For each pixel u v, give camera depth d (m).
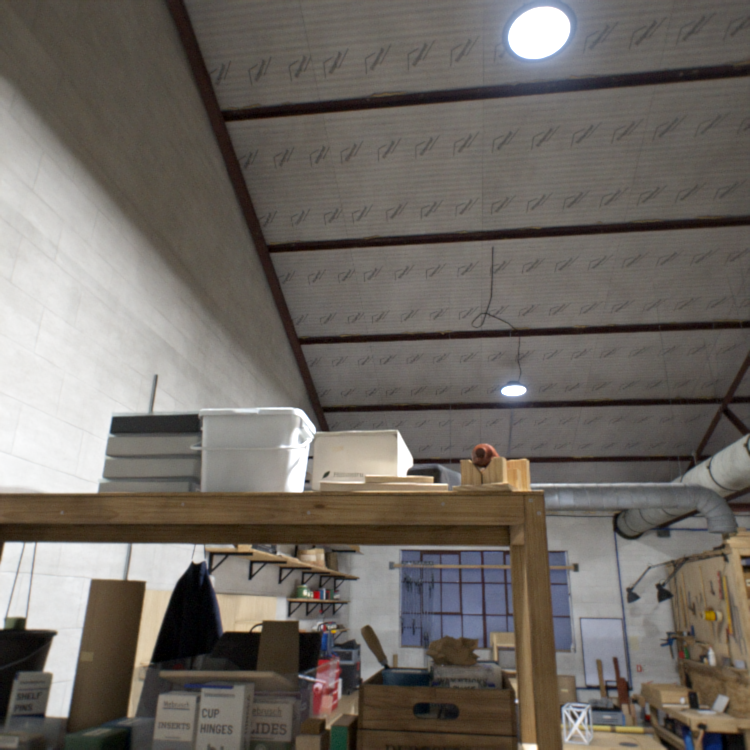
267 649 1.731
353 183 5.188
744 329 6.281
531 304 6.180
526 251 5.652
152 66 3.846
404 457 1.652
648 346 6.569
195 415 1.708
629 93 4.453
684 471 8.541
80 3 3.116
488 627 9.349
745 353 6.565
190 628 1.967
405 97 4.557
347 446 1.564
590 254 5.635
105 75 3.322
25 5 2.712
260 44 4.334
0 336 2.508
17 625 2.176
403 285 6.078
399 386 7.387
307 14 4.162
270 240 5.728
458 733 1.266
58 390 2.859
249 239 5.542
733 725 6.264
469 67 4.375
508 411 7.660
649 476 8.704
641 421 7.659
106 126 3.318
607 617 9.090
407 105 4.566
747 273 5.701
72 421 2.955
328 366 7.161
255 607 5.356
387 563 9.776
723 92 4.406
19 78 2.662
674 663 8.771
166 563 3.835
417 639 9.424
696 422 7.610
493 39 4.216
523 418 7.761
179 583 2.043
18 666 1.773
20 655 1.779
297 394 6.996
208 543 2.015
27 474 2.639
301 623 6.873
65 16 2.992
